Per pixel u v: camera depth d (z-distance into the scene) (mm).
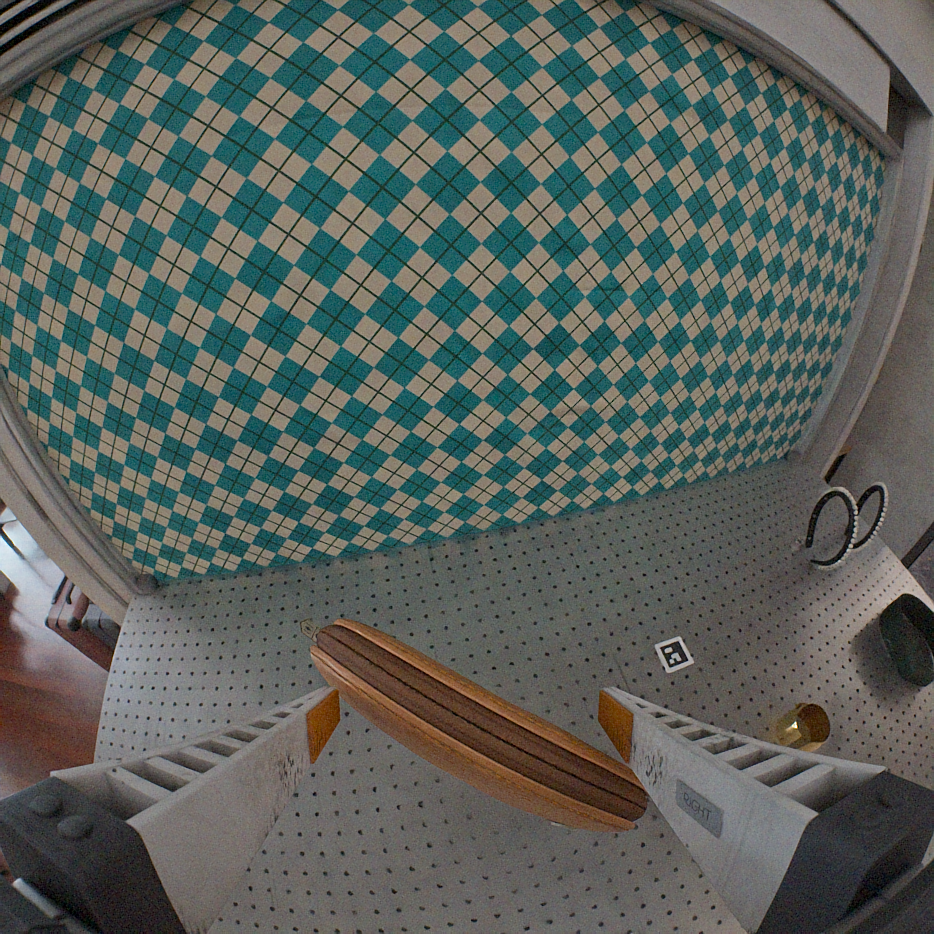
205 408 380
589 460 594
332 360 393
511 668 453
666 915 184
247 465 445
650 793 62
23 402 273
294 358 379
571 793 70
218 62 164
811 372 607
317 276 332
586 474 614
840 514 623
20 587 1259
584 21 204
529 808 81
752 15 218
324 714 85
